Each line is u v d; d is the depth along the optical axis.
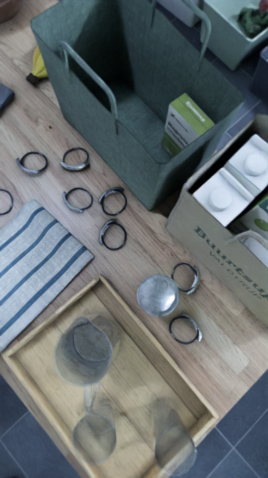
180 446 0.526
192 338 0.593
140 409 0.559
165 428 0.553
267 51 1.515
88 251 0.618
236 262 0.452
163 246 0.631
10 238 0.621
